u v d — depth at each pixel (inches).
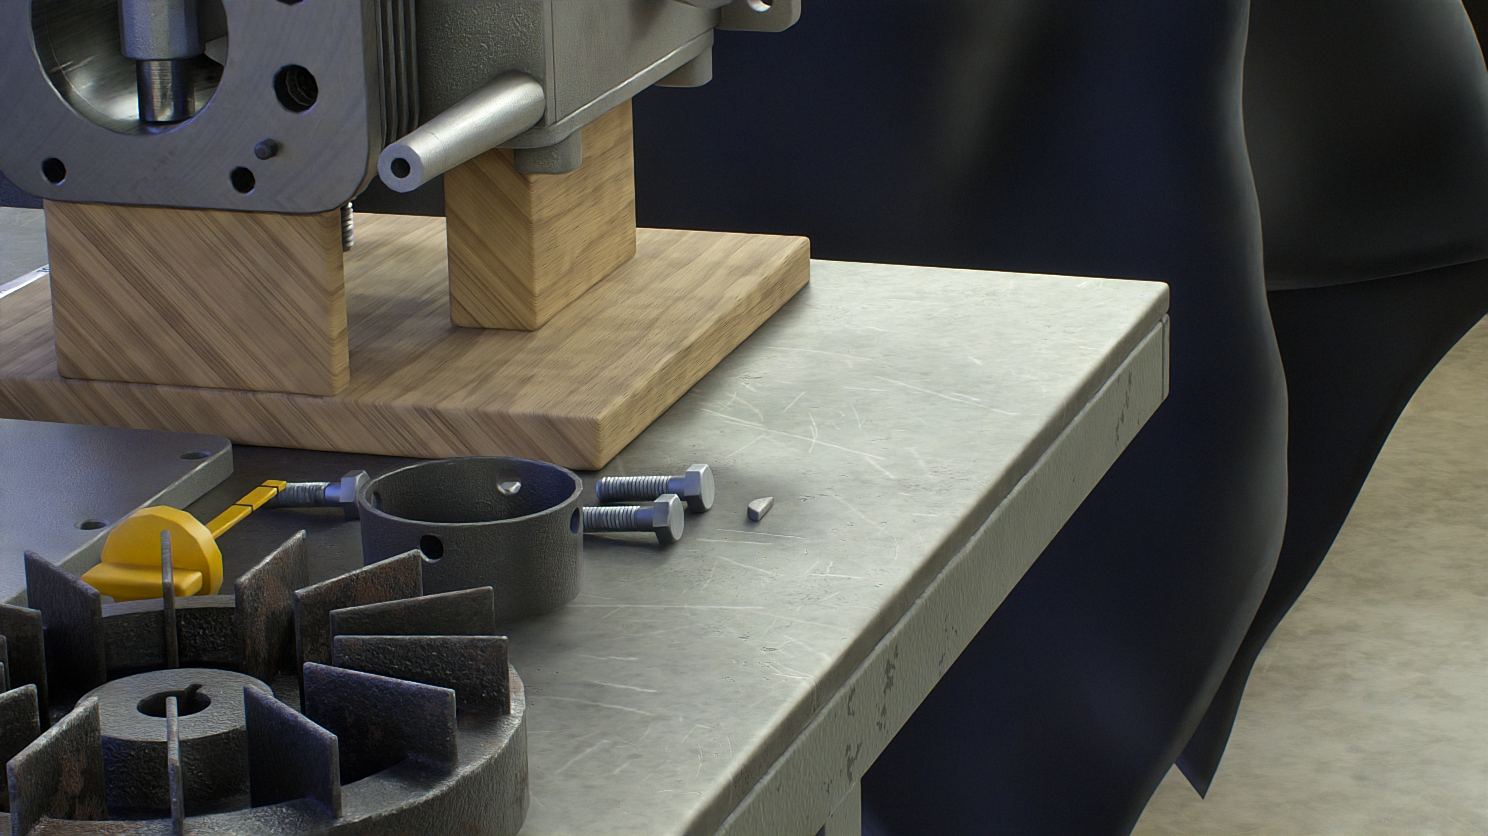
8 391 46.65
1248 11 79.21
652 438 45.79
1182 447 81.03
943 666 42.31
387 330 48.36
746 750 35.75
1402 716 124.34
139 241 45.53
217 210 45.07
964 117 80.15
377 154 44.05
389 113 44.65
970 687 84.15
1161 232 80.04
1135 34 79.47
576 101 46.31
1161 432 81.15
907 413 46.60
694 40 50.86
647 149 81.94
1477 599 135.43
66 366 46.37
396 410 45.04
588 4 46.50
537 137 45.54
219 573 39.37
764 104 80.26
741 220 81.54
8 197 83.37
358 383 45.95
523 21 45.03
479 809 32.90
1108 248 80.64
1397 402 92.37
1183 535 81.46
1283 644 131.32
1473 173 86.46
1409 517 144.79
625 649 38.52
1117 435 50.12
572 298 49.38
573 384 45.70
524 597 39.38
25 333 48.62
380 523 39.35
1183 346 80.55
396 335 48.11
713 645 38.57
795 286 52.24
